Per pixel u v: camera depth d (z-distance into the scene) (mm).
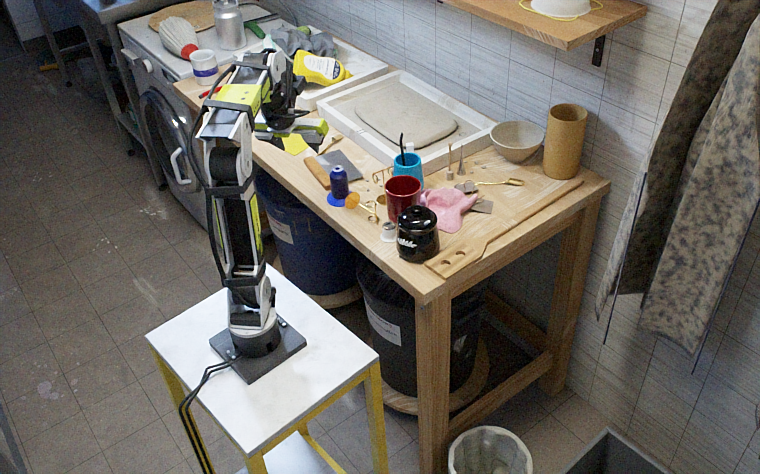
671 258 1493
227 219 1206
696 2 1319
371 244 1561
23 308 2686
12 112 3954
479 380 2181
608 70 1558
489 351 2378
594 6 1417
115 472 2100
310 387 1253
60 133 3732
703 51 1278
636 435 2059
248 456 1161
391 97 1994
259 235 1209
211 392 1258
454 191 1672
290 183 1771
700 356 1709
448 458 1847
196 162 2647
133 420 2245
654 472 1808
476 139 1793
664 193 1507
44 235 3039
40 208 3200
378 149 1790
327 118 1975
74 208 3184
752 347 1567
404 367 2046
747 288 1508
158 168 3175
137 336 2534
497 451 1923
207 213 1145
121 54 2803
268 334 1273
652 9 1401
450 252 1508
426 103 1954
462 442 1863
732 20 1228
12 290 2771
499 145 1725
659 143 1407
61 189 3312
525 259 2129
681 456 1933
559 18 1381
